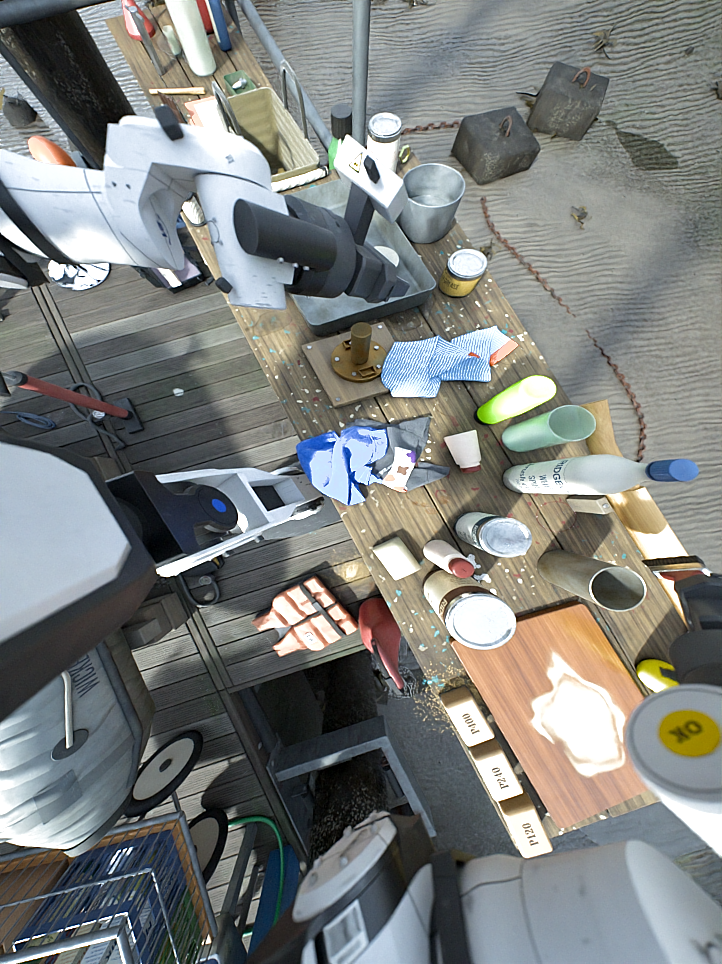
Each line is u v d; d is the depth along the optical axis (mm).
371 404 485
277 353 494
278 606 1139
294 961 109
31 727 618
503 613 338
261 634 1209
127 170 166
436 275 509
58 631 100
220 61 878
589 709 425
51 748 624
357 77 573
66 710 656
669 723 98
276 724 1526
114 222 186
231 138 160
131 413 1267
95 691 719
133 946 629
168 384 1316
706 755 82
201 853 991
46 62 1013
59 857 807
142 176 168
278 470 620
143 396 1310
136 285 1364
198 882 811
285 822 1140
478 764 402
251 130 736
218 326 1346
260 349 495
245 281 222
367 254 281
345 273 270
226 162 166
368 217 250
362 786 1150
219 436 1292
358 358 435
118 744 708
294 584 1208
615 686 429
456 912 113
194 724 1174
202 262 1376
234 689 1188
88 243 199
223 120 669
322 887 128
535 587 457
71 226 187
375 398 489
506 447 479
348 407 485
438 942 108
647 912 83
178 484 305
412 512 468
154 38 886
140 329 1341
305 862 1128
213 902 1112
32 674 96
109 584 128
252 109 701
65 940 617
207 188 177
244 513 413
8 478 110
